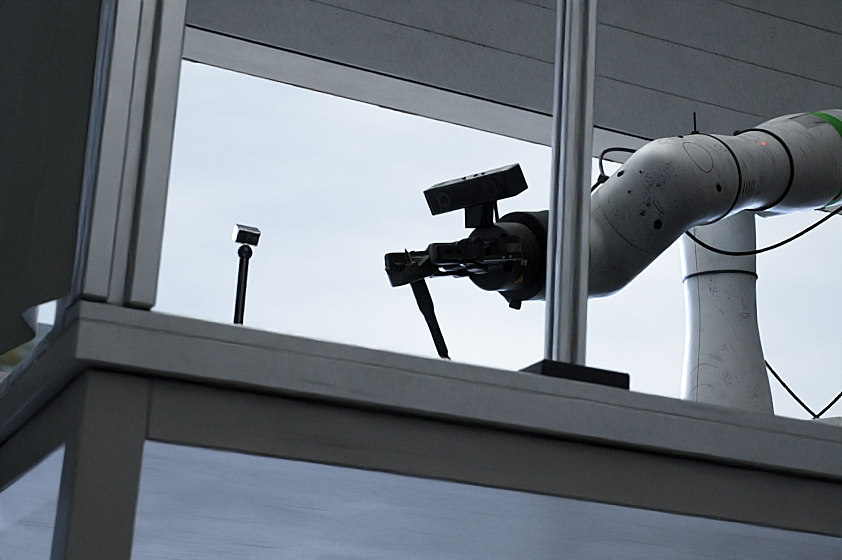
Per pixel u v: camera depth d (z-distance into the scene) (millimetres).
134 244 902
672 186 1839
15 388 1022
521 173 1796
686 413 1018
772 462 1030
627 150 2064
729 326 2253
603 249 1897
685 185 1840
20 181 1050
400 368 950
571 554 1427
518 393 971
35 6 1097
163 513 1342
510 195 1788
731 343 2245
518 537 1356
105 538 866
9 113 1204
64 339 902
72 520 862
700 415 1022
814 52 3982
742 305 2265
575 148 1071
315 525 1358
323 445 926
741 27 3891
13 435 1060
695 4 3822
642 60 3911
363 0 3663
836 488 1056
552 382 987
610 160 4367
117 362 881
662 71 3944
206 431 902
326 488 1193
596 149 4294
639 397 1008
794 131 2060
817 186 2072
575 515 1239
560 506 1007
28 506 1120
